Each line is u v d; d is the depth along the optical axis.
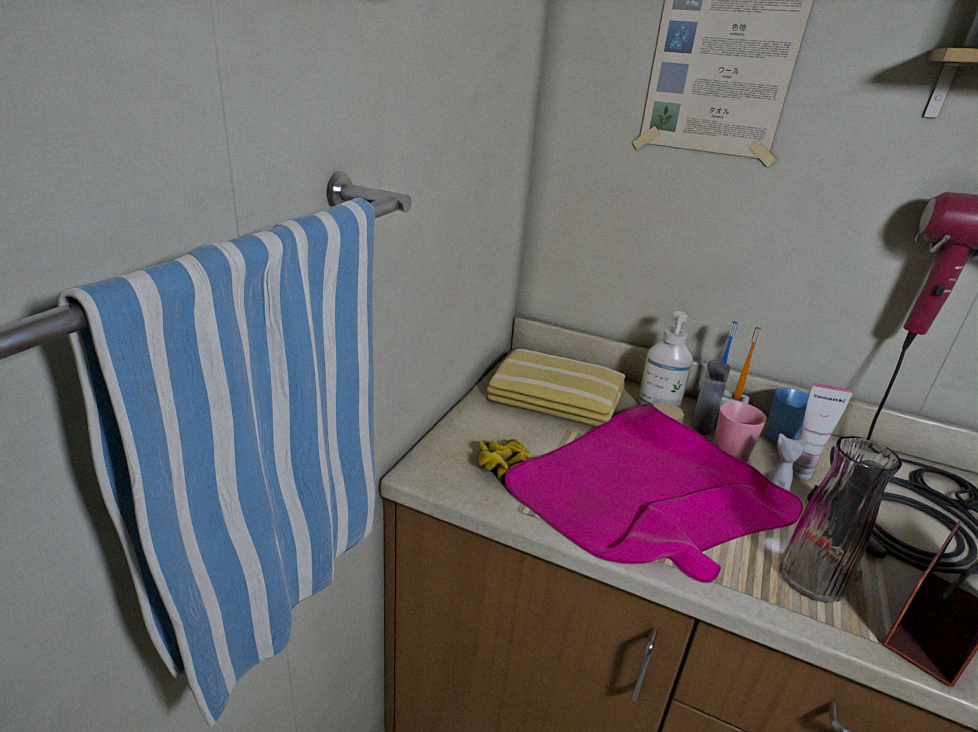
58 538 0.473
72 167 0.411
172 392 0.428
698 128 1.033
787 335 1.109
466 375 1.160
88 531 0.496
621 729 0.946
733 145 1.021
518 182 1.145
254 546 0.536
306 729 0.938
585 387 1.123
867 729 0.756
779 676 0.780
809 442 0.977
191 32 0.464
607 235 1.176
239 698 0.752
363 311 0.605
